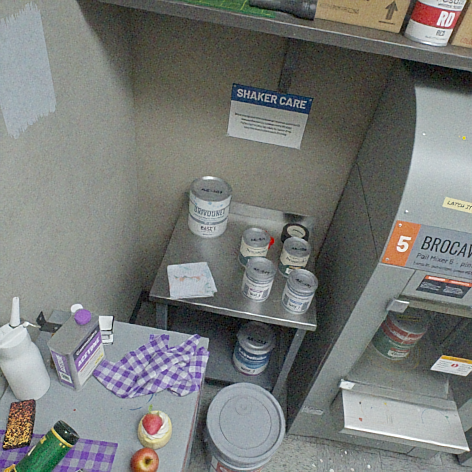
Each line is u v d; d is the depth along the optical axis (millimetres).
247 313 1369
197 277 1443
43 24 835
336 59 1322
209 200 1496
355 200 1394
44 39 848
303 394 1637
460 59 921
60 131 990
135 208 1803
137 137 1605
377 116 1316
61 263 1135
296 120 1476
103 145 1286
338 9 974
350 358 1368
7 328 797
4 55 730
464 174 970
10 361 828
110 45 1197
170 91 1462
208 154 1618
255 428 1503
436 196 980
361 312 1203
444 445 1394
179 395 981
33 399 919
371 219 1184
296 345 1491
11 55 750
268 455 1423
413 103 1022
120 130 1419
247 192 1718
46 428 895
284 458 1776
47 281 1069
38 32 822
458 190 975
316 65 1342
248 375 1765
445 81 1089
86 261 1324
